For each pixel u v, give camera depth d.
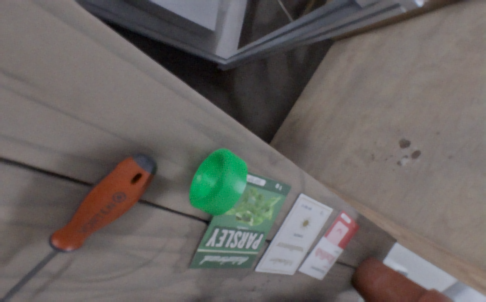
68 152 0.115
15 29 0.093
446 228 0.454
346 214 0.284
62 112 0.109
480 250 0.408
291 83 1.110
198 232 0.176
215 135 0.155
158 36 0.648
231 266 0.206
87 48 0.106
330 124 0.861
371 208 0.583
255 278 0.235
